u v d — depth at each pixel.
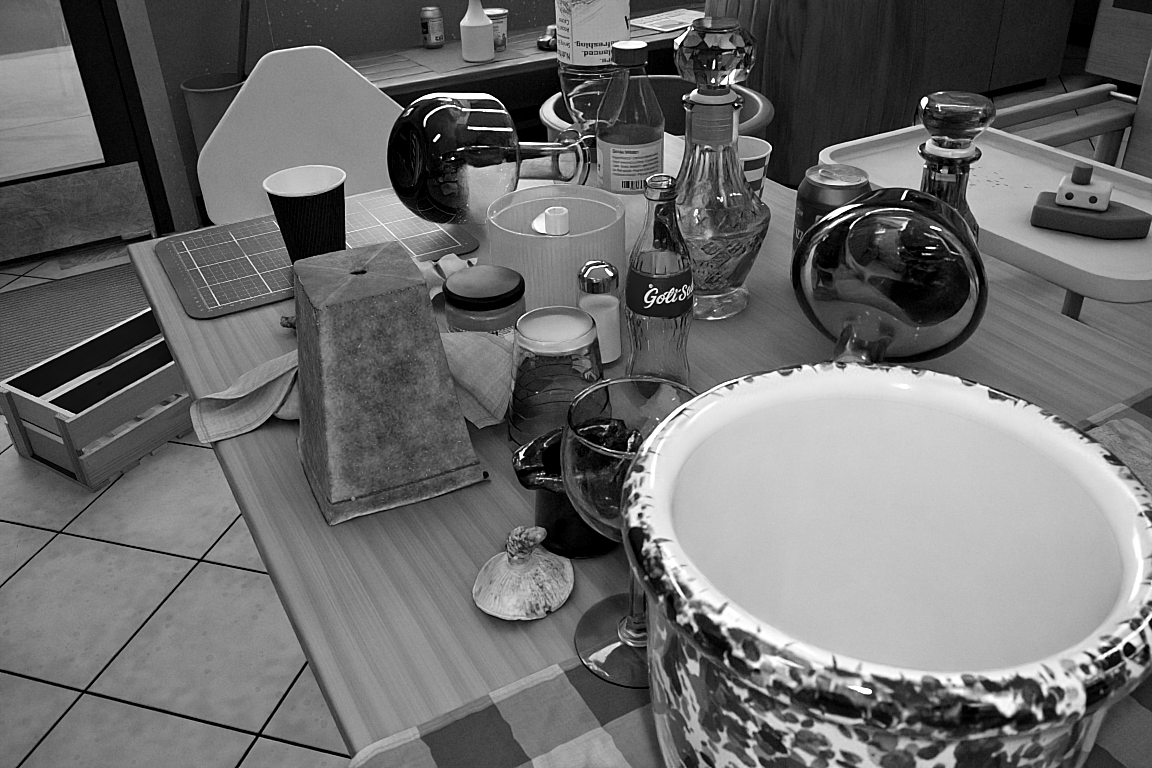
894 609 0.485
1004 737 0.286
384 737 0.507
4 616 1.621
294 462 0.715
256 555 1.736
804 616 0.497
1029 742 0.307
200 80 2.802
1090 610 0.372
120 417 1.910
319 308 0.592
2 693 1.482
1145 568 0.324
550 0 3.295
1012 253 0.941
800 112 2.584
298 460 0.717
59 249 2.866
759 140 1.029
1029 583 0.420
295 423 0.759
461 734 0.507
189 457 1.995
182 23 2.762
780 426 0.439
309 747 1.388
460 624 0.574
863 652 0.497
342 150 1.604
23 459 2.004
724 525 0.452
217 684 1.488
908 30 2.534
